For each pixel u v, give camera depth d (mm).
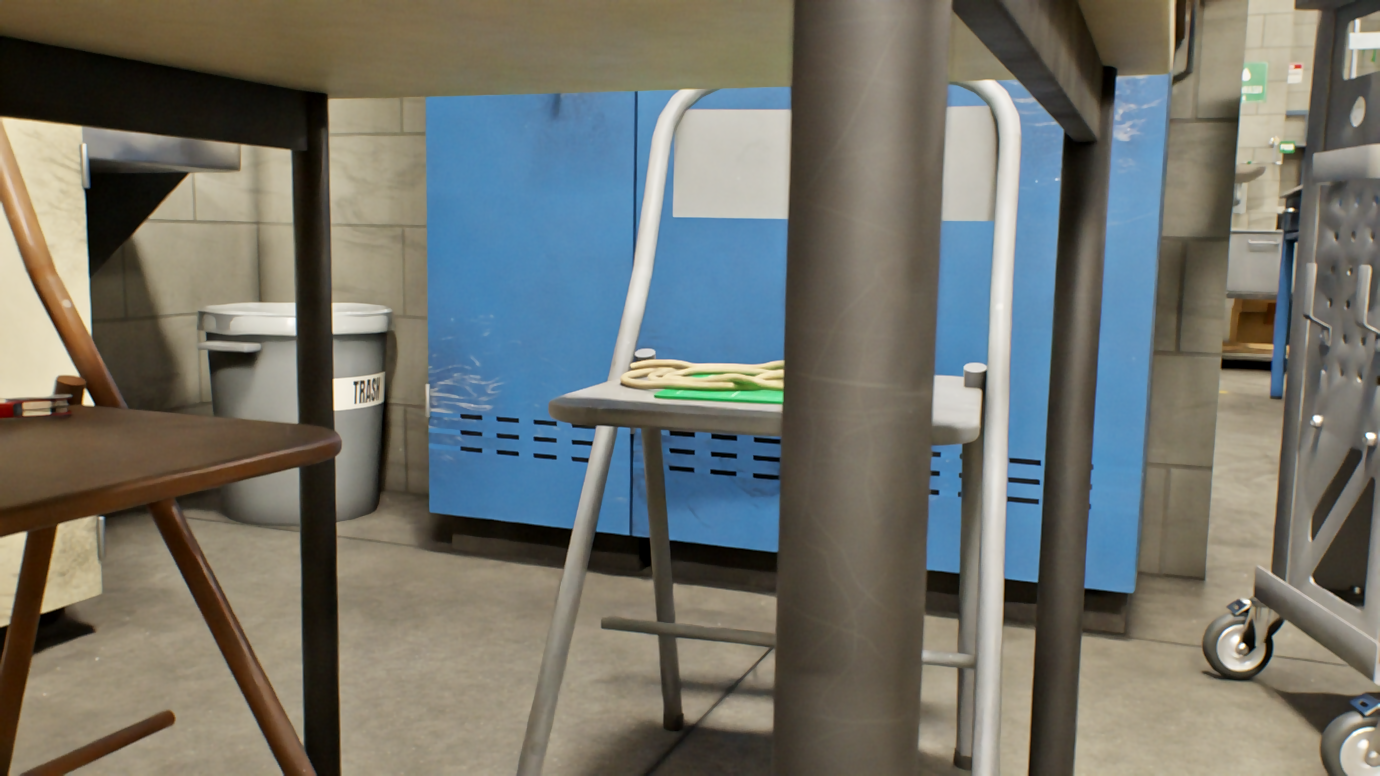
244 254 2859
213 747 1424
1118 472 1812
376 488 2632
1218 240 2140
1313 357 1603
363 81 978
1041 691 882
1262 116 7711
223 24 720
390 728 1486
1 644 1722
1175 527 2219
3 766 1064
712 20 674
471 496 2230
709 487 2055
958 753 1402
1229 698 1637
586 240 2088
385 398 2817
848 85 232
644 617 1935
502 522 2287
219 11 678
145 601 1975
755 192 1387
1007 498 1879
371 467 2593
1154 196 1752
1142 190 1757
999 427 1160
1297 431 1636
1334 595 1677
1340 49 1553
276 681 1634
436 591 2056
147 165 2076
